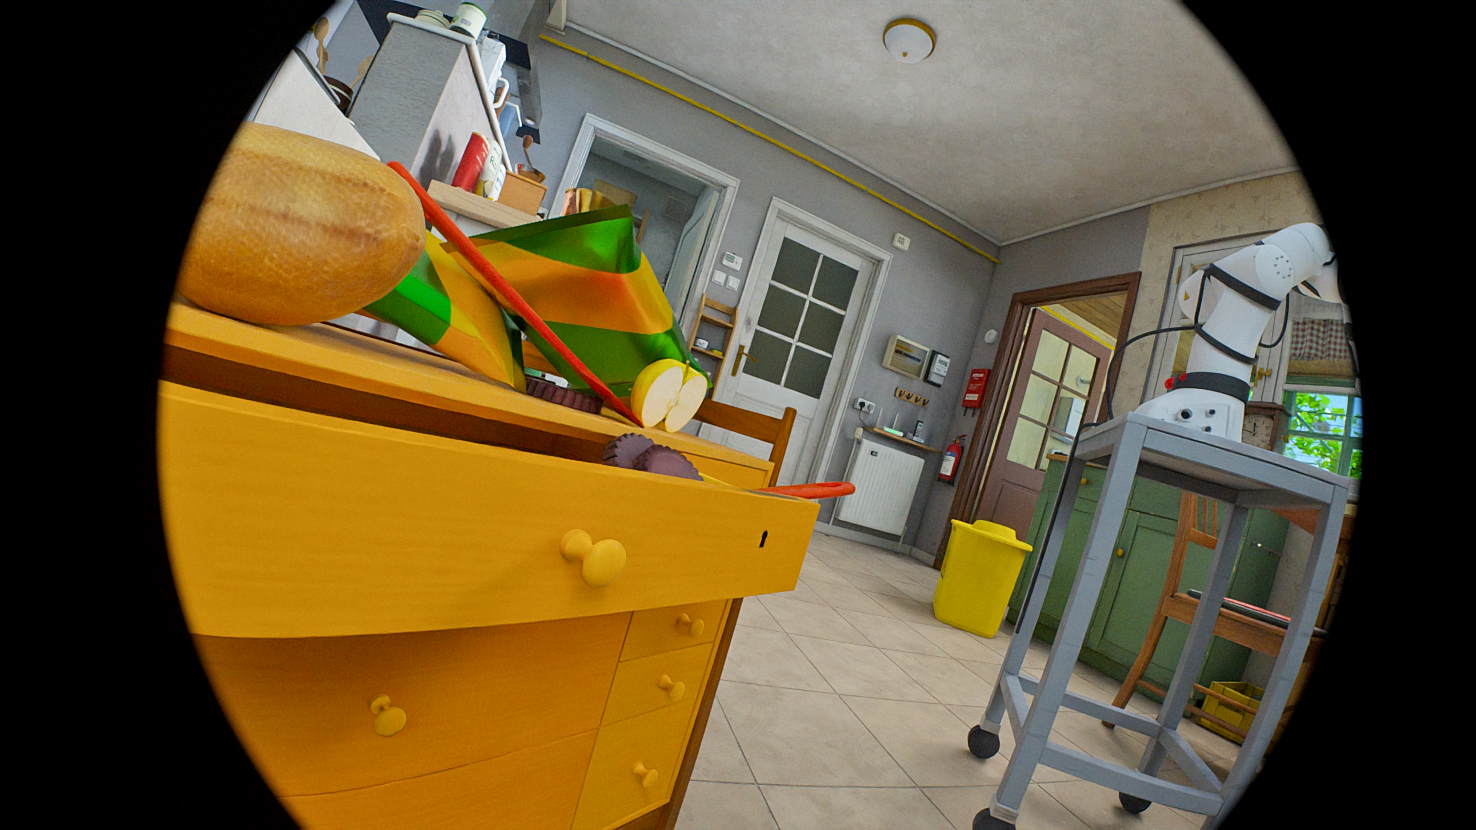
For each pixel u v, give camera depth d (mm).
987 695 1485
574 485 187
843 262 3740
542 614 189
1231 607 1257
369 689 265
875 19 2306
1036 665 1952
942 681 1504
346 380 241
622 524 210
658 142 3172
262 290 192
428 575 151
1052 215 3438
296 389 322
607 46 3007
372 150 1010
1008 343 3741
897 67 2583
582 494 191
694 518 244
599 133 3090
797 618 1698
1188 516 1429
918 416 3981
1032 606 1077
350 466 128
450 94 1155
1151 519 2065
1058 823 878
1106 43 1954
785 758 892
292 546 120
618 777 455
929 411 4009
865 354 3781
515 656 340
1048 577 1073
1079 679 1908
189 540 99
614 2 2651
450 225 264
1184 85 1965
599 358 466
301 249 192
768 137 3334
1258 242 863
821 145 3500
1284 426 1860
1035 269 3668
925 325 3925
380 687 270
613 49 3020
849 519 3748
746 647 1337
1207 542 1525
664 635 460
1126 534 2151
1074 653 747
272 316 203
